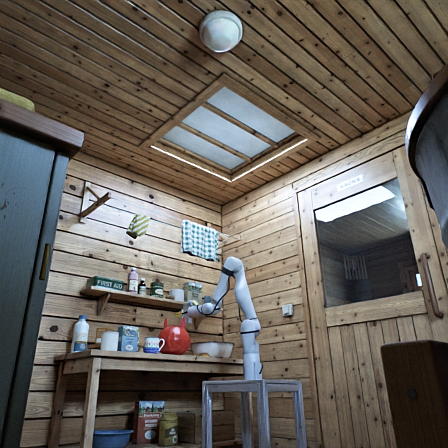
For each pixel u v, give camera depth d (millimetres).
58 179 515
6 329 419
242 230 3370
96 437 2030
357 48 2013
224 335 3202
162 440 2192
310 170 2958
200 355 2461
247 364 2135
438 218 460
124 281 2763
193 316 2531
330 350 2457
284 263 2914
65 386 2231
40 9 1797
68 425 2240
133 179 3094
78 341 2288
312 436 2386
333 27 1907
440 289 2058
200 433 2320
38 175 496
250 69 2139
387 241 4568
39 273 462
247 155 3047
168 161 2982
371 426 2150
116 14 1823
